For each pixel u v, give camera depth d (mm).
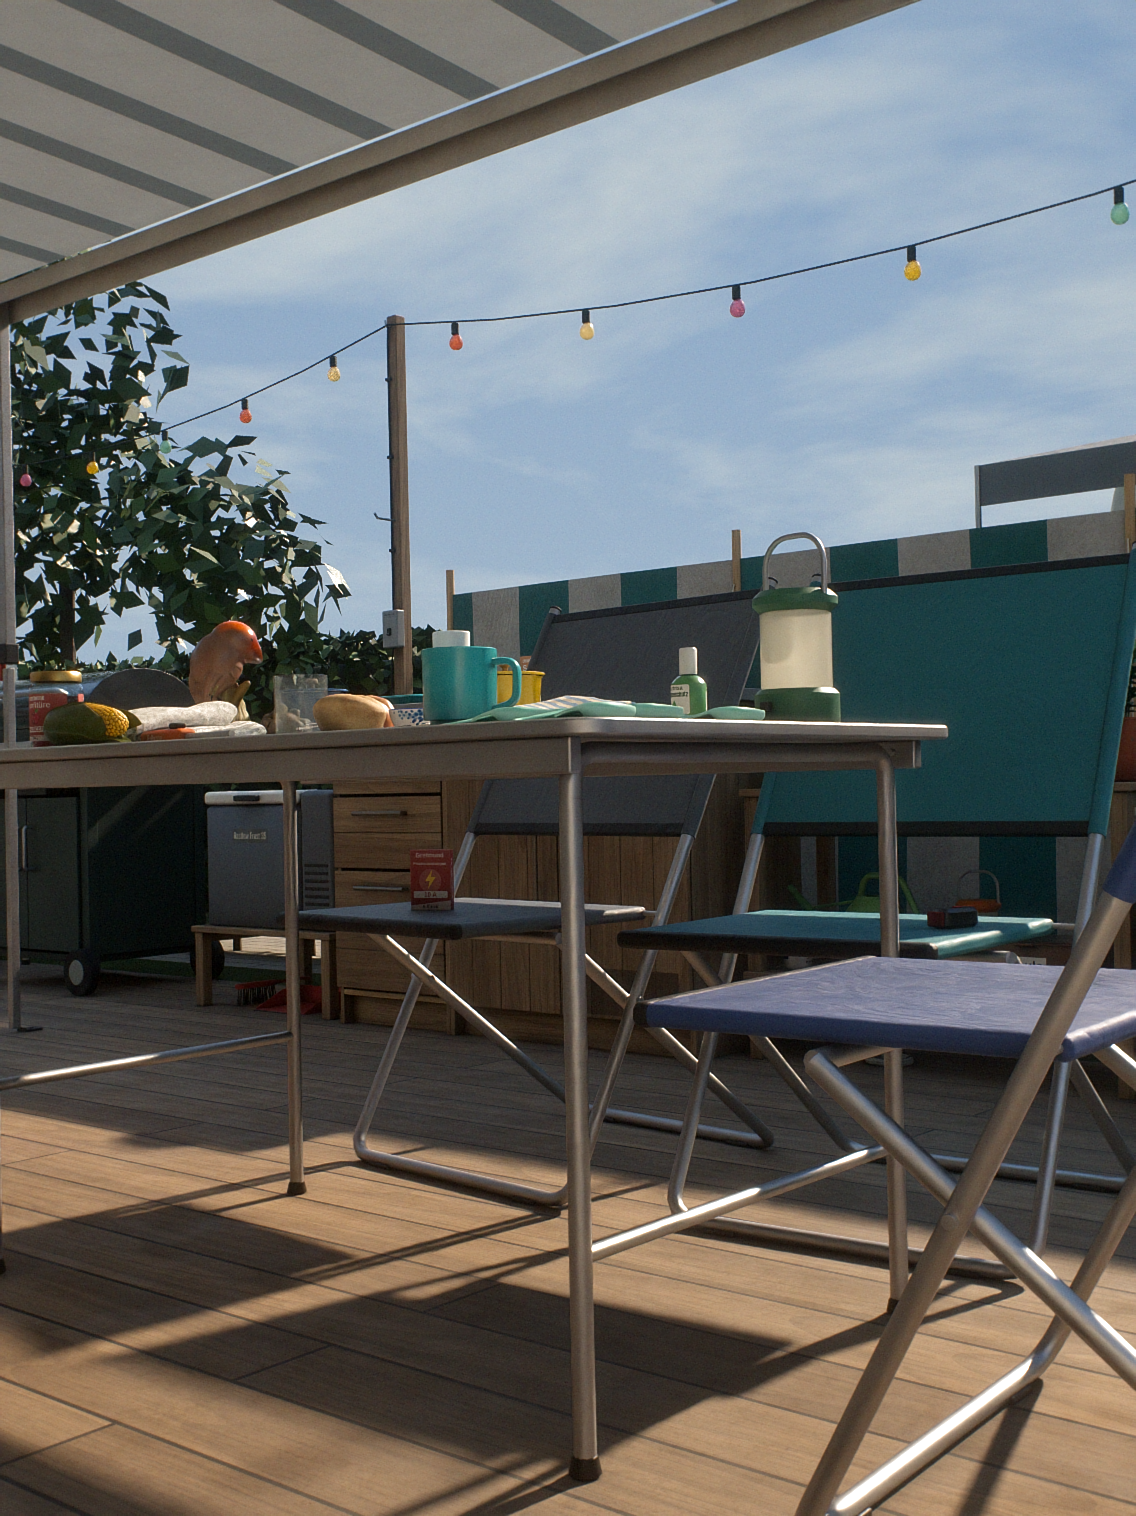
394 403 5378
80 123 3526
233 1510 1501
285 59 3227
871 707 2651
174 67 3266
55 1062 4034
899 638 2685
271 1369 1861
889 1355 1313
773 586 2862
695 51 3107
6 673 4558
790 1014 1429
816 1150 2889
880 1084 3497
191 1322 2032
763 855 3858
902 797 2539
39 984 5713
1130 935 3279
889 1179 2002
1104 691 2436
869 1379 1323
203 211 3959
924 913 4234
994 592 2626
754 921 2371
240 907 4953
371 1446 1637
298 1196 2645
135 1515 1497
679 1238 2352
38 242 4223
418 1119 3234
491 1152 2928
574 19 3062
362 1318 2030
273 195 3795
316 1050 4119
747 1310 2028
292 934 2663
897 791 2549
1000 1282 2120
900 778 2557
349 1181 2737
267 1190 2690
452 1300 2092
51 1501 1532
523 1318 2016
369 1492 1532
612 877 3949
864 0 2877
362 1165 2851
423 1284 2162
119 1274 2242
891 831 2002
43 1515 1503
